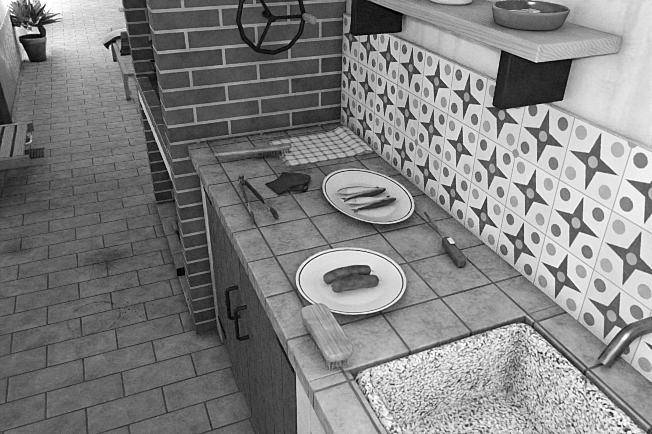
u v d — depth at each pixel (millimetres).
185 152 2041
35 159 4019
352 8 1594
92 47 6817
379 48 1819
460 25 1104
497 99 1089
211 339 2443
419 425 1210
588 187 1123
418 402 1180
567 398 1112
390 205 1644
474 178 1472
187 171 2080
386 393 1122
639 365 1088
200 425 2052
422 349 1152
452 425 1211
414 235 1514
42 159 4021
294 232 1519
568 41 947
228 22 1882
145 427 2042
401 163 1826
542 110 1200
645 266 1033
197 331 2455
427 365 1131
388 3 1345
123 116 4792
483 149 1414
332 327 1126
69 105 5013
